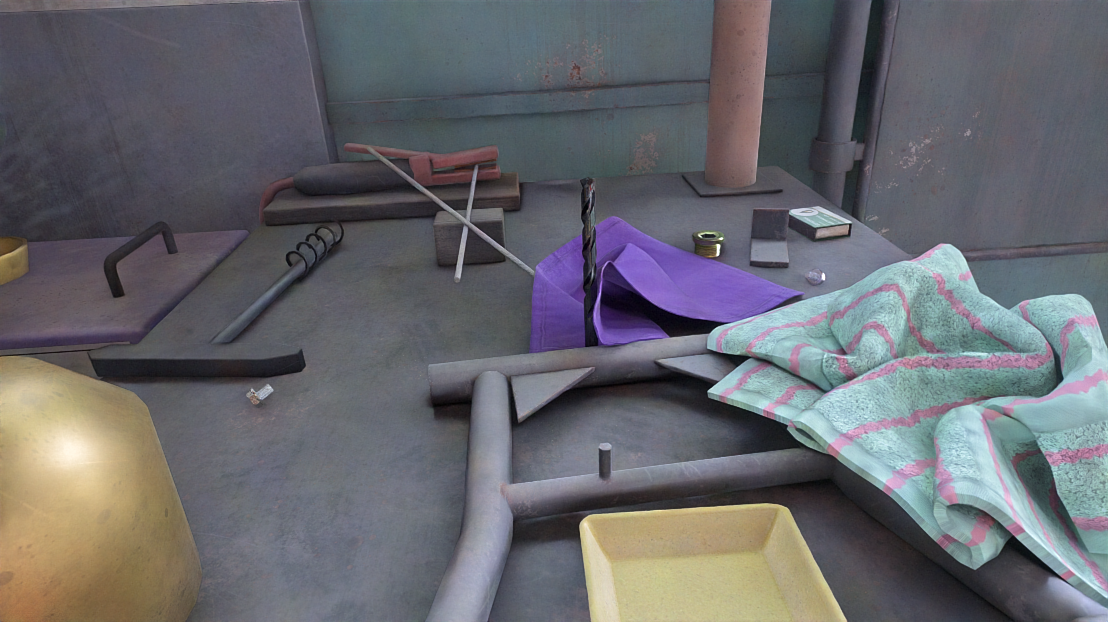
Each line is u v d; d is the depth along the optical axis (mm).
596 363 403
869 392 317
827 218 629
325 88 1045
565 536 306
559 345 455
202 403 422
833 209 694
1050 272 1237
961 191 1011
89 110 992
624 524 287
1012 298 1256
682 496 313
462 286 565
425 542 307
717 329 411
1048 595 241
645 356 406
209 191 1049
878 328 337
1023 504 269
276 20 953
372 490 341
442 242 598
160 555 251
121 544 233
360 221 739
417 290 563
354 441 378
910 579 276
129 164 1026
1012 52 932
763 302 502
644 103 1055
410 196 751
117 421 244
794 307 427
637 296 530
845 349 373
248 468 362
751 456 318
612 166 1116
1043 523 276
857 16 882
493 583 264
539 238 661
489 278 578
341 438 381
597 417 387
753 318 423
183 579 266
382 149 752
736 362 401
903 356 353
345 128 1071
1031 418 282
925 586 273
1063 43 930
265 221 736
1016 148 988
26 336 716
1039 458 305
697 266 569
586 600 274
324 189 759
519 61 1041
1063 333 306
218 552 309
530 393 377
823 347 389
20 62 962
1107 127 982
